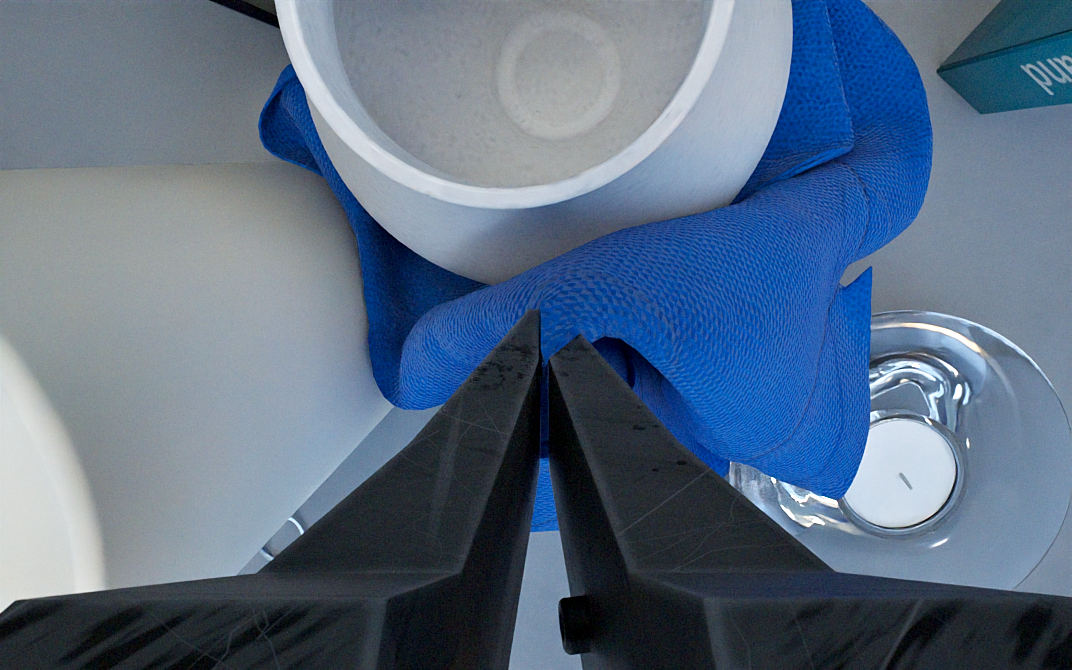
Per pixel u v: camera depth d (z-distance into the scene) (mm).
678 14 270
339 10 249
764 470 242
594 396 101
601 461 88
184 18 321
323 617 51
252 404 170
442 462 89
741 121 195
